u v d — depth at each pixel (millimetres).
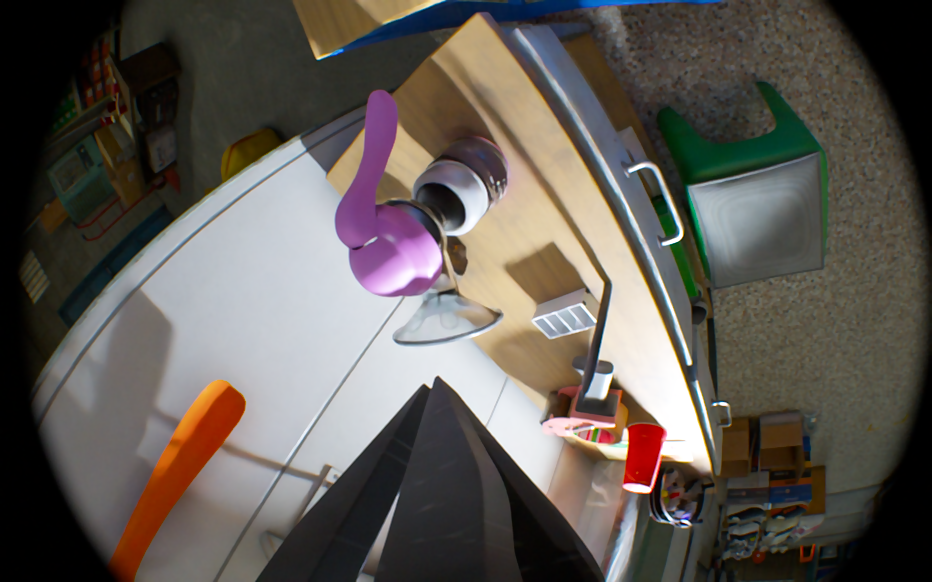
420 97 267
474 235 366
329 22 223
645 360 393
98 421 169
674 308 377
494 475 51
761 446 1276
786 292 907
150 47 1096
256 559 242
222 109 1434
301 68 1086
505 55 214
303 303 363
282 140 1445
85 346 174
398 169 340
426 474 54
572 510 660
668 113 707
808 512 1292
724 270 581
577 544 58
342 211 180
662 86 705
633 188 345
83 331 174
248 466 274
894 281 584
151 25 1053
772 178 413
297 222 374
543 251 341
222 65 1188
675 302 389
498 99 243
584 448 683
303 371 346
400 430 83
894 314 637
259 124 1419
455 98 256
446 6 363
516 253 359
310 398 344
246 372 299
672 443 512
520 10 588
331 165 421
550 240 327
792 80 495
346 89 1102
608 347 406
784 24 407
